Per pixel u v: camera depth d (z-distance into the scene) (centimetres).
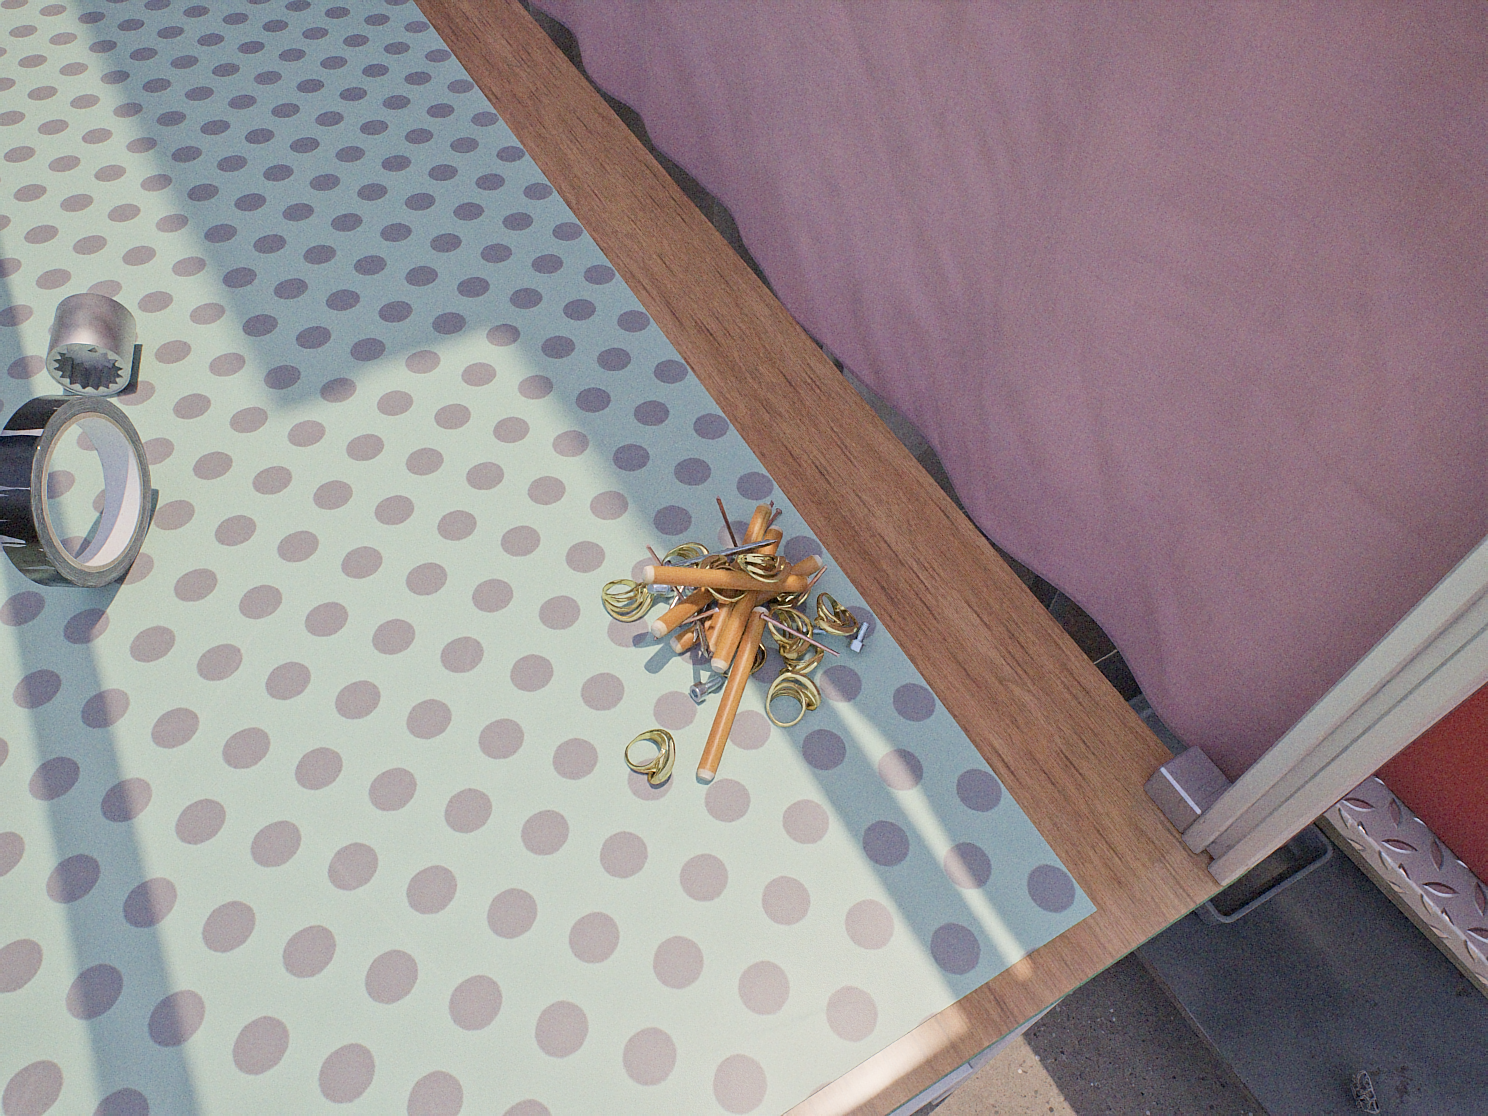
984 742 55.0
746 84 69.9
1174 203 41.7
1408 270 35.0
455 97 90.0
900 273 61.7
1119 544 55.0
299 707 54.6
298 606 58.4
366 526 61.9
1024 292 51.8
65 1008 45.5
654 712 55.2
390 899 48.8
